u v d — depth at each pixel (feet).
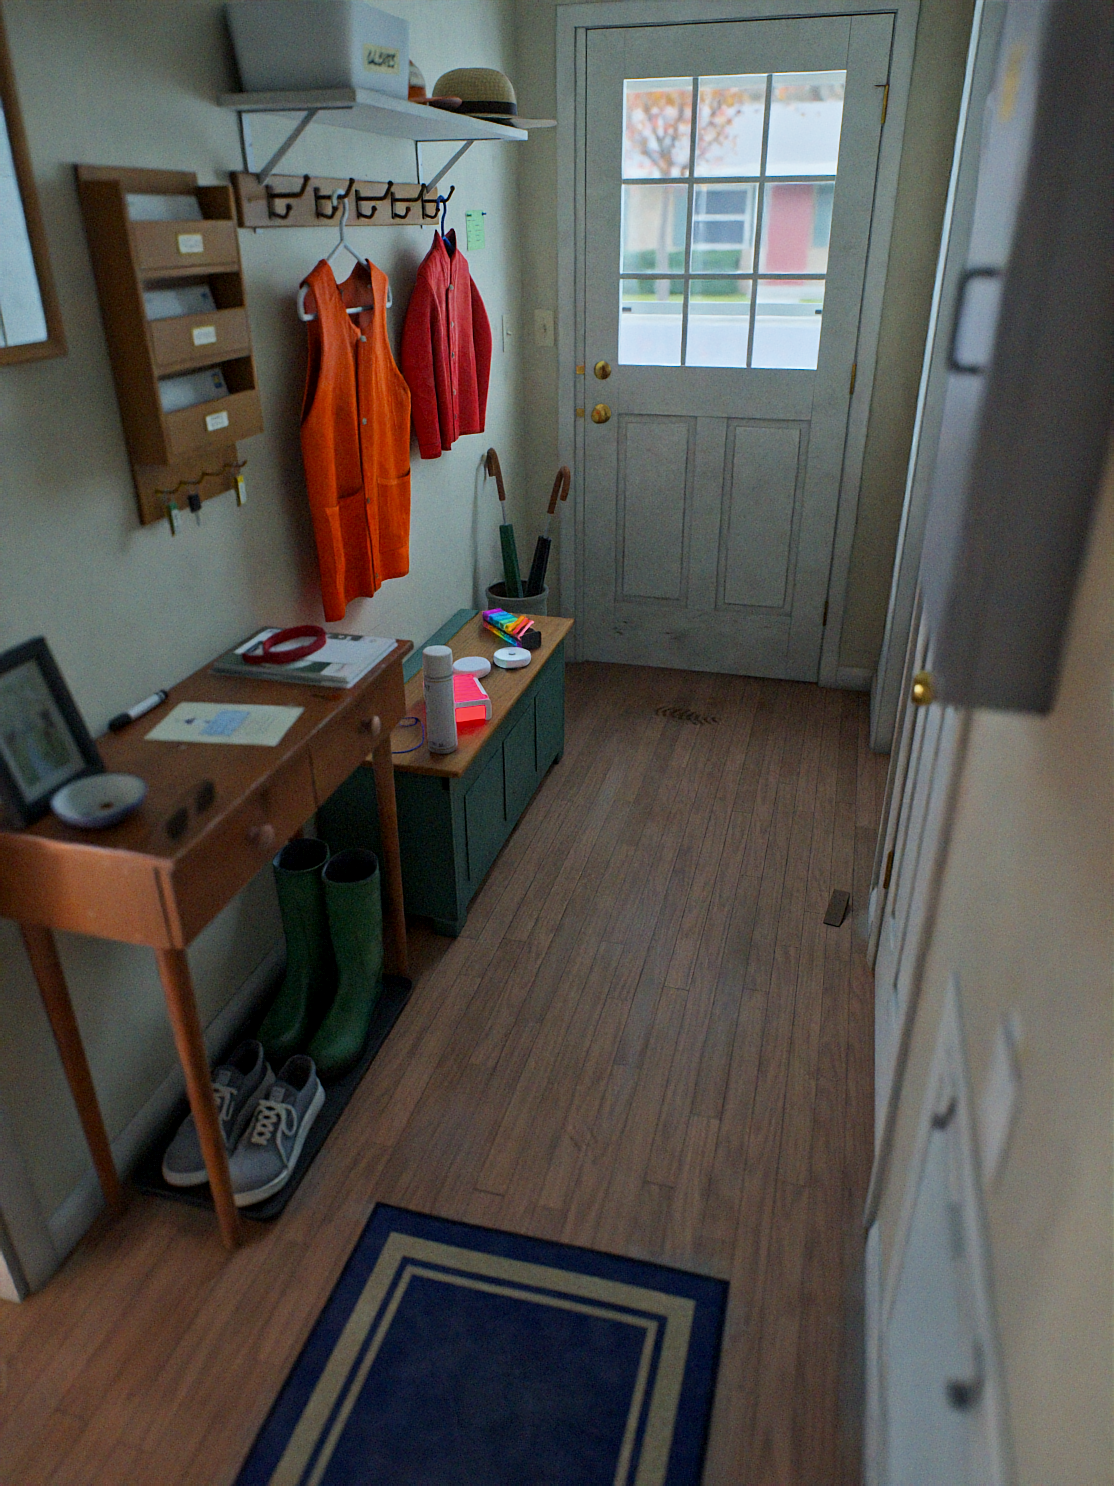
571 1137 6.301
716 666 12.600
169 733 5.379
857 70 9.623
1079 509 2.636
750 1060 6.865
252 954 7.270
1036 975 2.691
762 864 8.947
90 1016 5.640
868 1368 4.846
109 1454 4.699
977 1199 3.023
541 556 10.570
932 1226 3.725
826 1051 6.934
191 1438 4.758
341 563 7.251
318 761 5.631
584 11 9.953
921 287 10.255
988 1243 2.880
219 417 5.736
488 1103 6.549
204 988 6.718
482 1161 6.146
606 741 11.081
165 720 5.520
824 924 8.180
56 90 4.672
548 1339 5.141
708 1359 5.044
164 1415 4.850
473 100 7.490
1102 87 2.255
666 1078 6.727
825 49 9.618
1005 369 2.542
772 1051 6.938
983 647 2.853
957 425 3.135
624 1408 4.840
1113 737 2.251
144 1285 5.445
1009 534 2.707
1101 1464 1.808
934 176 9.823
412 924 8.223
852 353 10.681
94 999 5.657
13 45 4.416
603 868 8.912
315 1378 4.977
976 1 8.845
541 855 9.102
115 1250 5.632
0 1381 4.999
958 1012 3.734
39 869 4.614
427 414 8.554
